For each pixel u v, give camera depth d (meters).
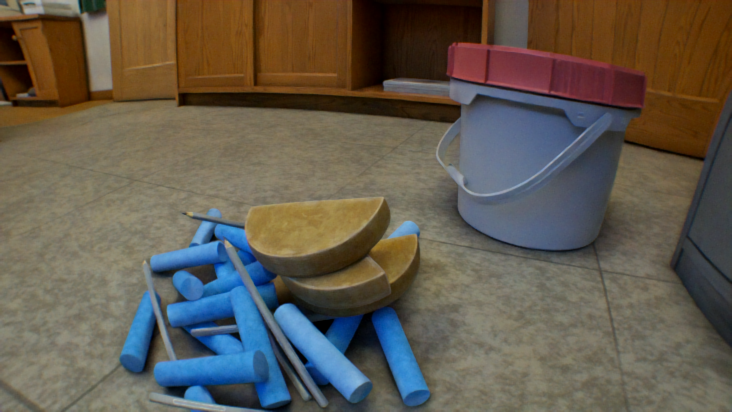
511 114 0.473
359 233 0.312
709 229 0.376
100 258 0.471
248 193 0.707
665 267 0.466
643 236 0.560
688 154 1.146
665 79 1.111
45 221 0.569
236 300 0.317
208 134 1.163
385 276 0.311
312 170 0.832
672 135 1.157
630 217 0.633
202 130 1.222
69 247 0.491
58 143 1.182
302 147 1.005
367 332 0.375
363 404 0.291
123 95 2.203
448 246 0.538
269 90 1.535
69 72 2.364
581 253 0.515
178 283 0.351
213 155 0.941
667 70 1.097
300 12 1.402
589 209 0.495
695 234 0.407
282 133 1.155
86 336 0.326
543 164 0.472
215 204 0.658
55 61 2.242
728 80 1.015
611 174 0.489
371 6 1.438
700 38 1.016
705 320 0.354
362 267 0.319
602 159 0.462
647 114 1.185
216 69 1.617
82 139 1.215
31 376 0.272
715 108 1.054
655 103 1.154
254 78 1.559
